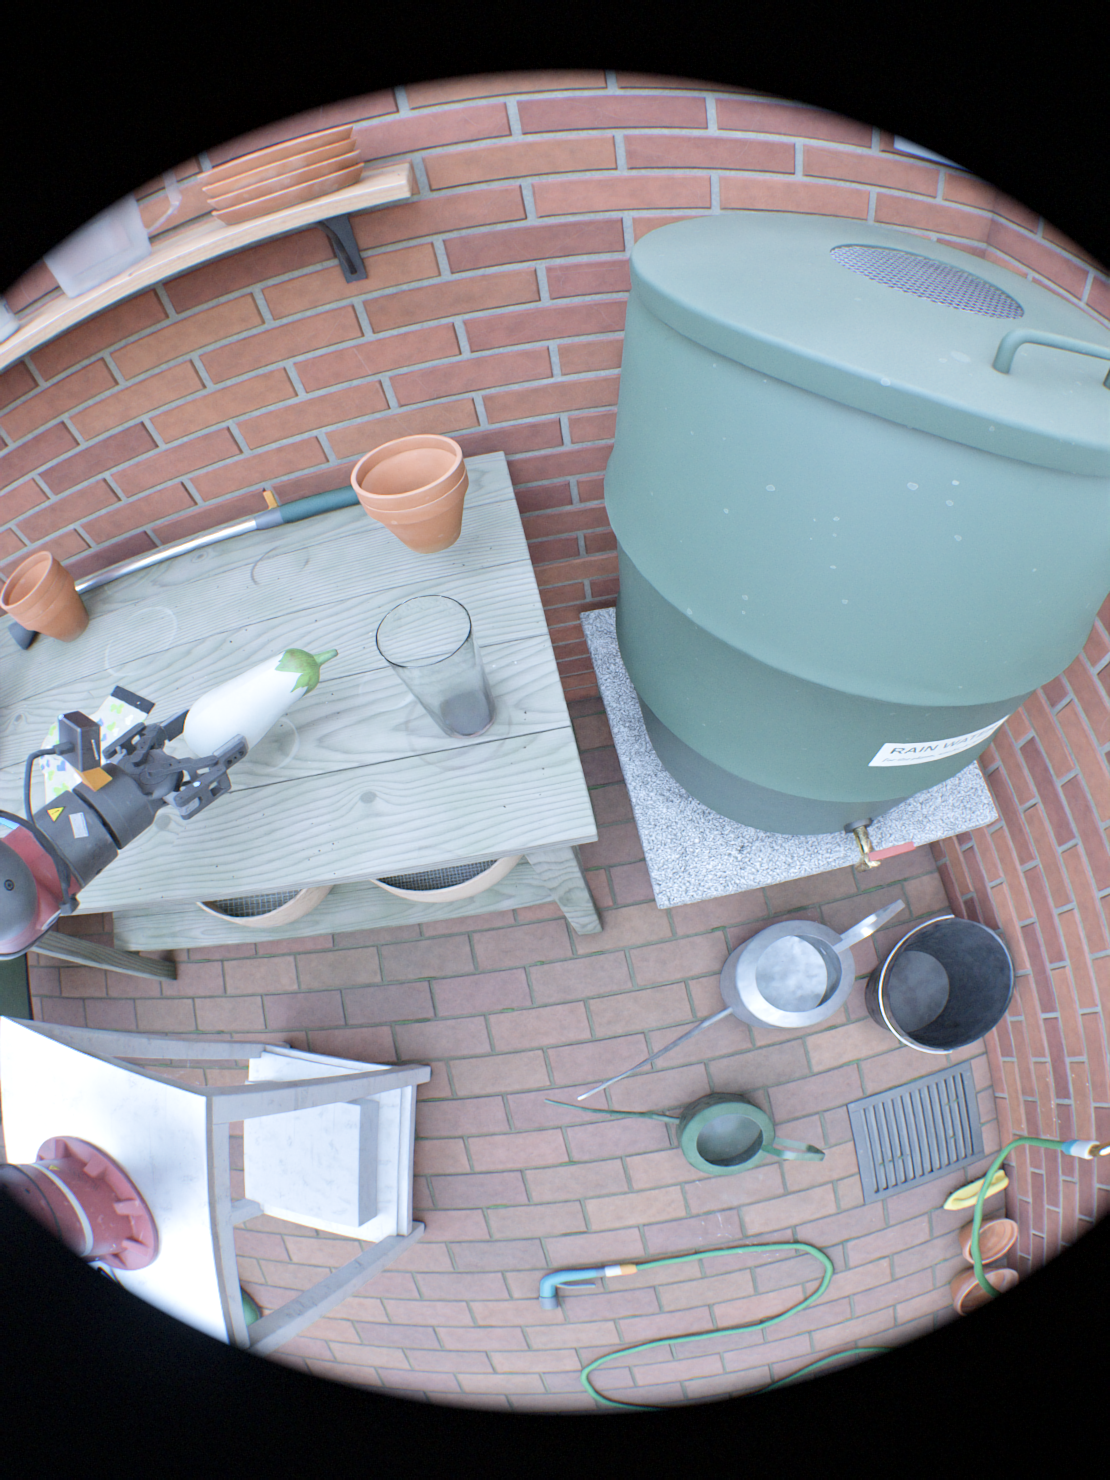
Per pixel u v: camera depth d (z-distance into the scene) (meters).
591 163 0.464
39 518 0.747
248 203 0.331
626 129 0.417
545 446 0.901
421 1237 1.076
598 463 0.952
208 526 0.892
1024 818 0.996
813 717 0.608
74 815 0.445
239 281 0.526
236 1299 0.421
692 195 0.516
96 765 0.454
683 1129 1.052
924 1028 1.191
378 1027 1.328
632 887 1.432
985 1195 0.910
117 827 0.477
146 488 0.782
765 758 0.728
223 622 0.771
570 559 1.162
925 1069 1.161
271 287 0.551
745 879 1.001
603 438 0.903
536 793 0.628
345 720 0.684
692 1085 1.218
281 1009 1.356
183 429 0.711
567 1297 0.980
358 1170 0.963
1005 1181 0.917
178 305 0.526
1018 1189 0.898
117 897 0.611
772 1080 1.203
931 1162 1.046
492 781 0.638
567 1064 1.265
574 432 0.884
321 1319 0.936
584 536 1.109
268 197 0.330
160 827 0.646
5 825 0.669
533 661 0.695
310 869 0.612
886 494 0.363
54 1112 0.502
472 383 0.770
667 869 1.021
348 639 0.733
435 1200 1.127
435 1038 1.310
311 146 0.297
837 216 0.536
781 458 0.387
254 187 0.315
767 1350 0.834
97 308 0.357
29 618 0.697
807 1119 1.149
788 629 0.514
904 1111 1.122
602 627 1.236
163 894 0.610
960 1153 1.039
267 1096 0.640
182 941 1.245
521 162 0.453
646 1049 1.266
